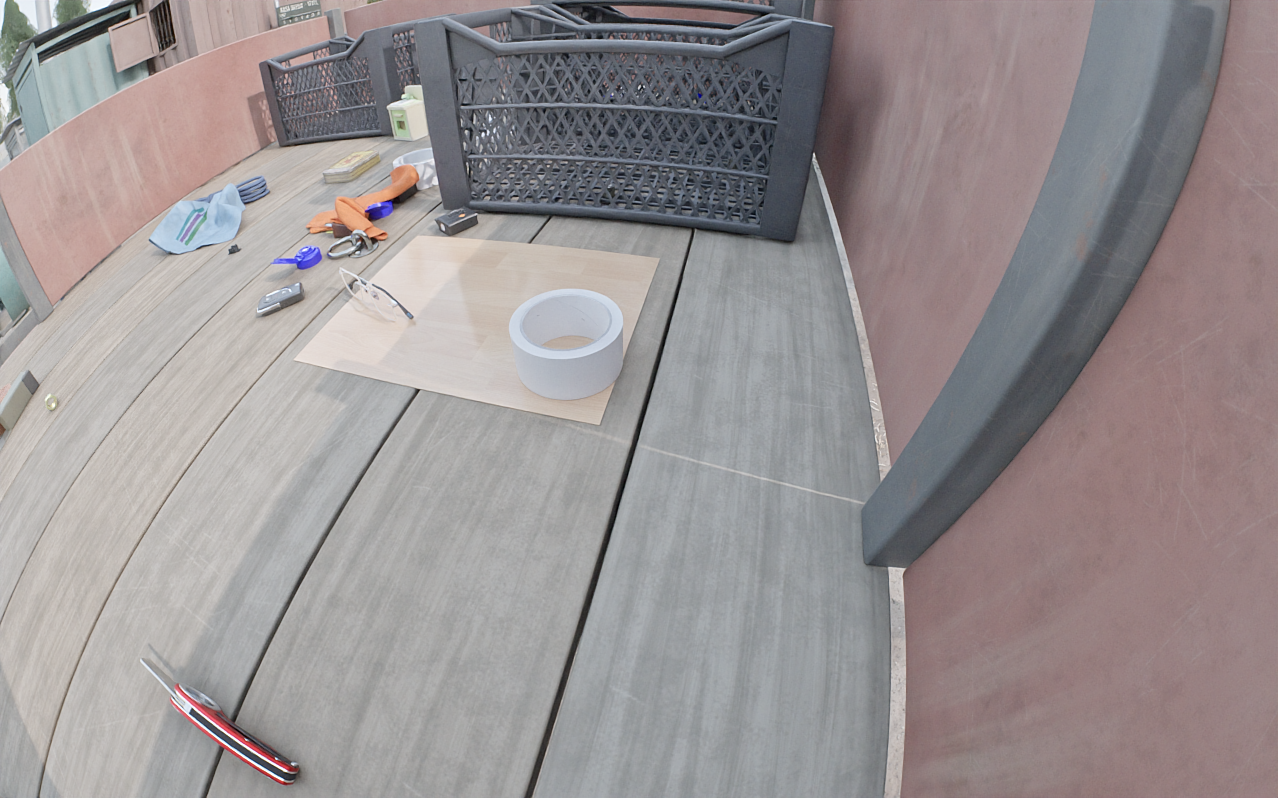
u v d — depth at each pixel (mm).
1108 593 107
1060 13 133
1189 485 81
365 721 219
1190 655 58
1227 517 61
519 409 406
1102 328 139
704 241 624
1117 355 127
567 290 448
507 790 201
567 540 322
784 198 579
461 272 562
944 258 305
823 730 226
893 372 388
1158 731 56
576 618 282
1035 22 158
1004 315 182
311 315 505
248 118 1079
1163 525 89
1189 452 83
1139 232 107
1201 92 61
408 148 969
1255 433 55
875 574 300
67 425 352
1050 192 144
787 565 308
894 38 410
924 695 209
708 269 573
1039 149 180
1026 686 133
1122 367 123
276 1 2682
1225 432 68
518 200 661
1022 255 168
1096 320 138
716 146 872
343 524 318
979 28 224
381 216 688
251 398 406
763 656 263
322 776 187
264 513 316
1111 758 70
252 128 1110
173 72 739
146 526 286
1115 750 70
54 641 171
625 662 262
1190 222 83
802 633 273
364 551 304
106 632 204
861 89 560
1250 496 53
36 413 358
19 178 382
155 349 463
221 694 206
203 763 165
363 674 241
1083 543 129
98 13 1435
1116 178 102
